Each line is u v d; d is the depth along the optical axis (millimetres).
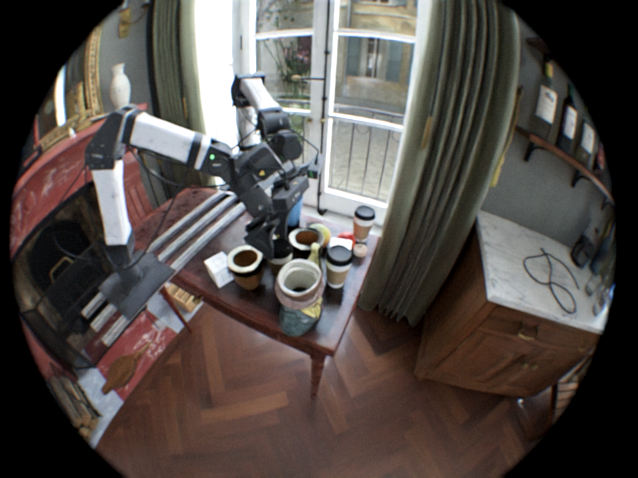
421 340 1142
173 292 1406
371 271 1216
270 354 1191
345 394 1034
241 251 580
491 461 600
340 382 1084
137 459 590
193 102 1024
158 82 993
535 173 689
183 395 953
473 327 672
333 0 801
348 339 1277
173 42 800
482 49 442
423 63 588
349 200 1520
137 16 655
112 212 405
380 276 1187
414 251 1021
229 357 1156
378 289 1259
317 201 1628
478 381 854
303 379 1093
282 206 435
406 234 1055
